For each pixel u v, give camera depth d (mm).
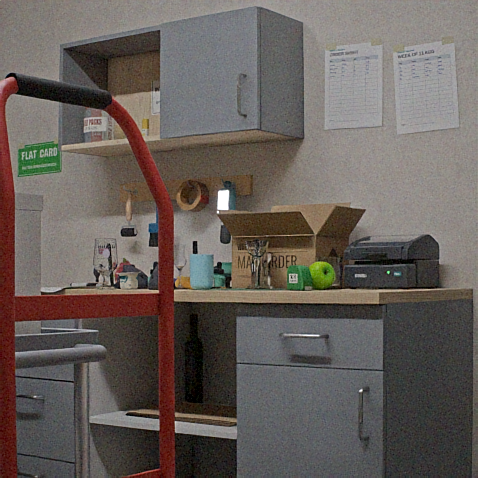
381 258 2985
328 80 3427
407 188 3254
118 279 3441
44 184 4180
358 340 2660
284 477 2776
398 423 2683
